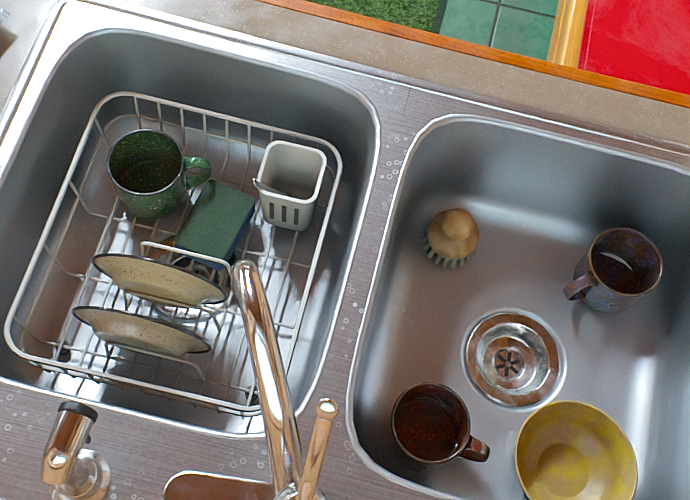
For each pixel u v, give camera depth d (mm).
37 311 1172
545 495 1129
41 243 1097
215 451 949
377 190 1076
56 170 1180
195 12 1155
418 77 1144
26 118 1077
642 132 1137
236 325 1191
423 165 1185
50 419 950
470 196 1265
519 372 1228
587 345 1217
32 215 1142
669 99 1158
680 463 1088
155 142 1201
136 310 1189
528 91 1148
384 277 1182
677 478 1084
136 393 1146
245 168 1256
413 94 1129
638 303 1242
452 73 1150
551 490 1136
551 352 1212
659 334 1217
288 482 849
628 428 1176
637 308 1239
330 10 1172
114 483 931
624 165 1137
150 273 1053
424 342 1200
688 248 1197
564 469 1147
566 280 1249
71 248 1209
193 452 947
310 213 1174
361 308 1019
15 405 953
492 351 1231
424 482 1128
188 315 1192
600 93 1155
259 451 953
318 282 1215
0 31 1122
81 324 1176
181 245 1170
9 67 1105
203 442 952
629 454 1113
